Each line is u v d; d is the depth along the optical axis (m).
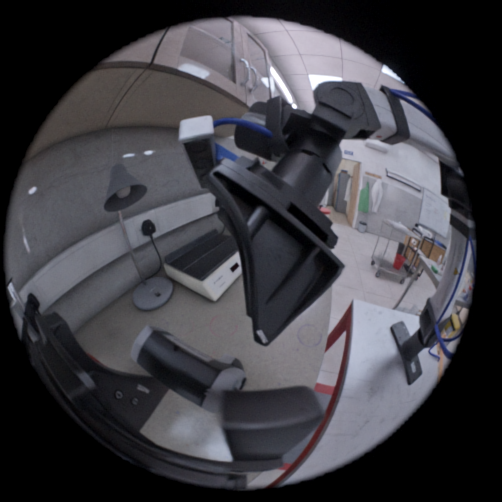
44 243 0.128
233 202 0.074
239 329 0.329
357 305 0.303
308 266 0.091
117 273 0.393
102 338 0.243
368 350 0.185
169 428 0.100
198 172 0.123
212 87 0.185
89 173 0.220
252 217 0.079
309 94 1.491
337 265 0.076
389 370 0.115
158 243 0.535
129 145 0.299
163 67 0.070
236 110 0.332
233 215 0.077
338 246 2.582
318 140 0.100
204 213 0.669
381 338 0.194
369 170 2.546
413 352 0.090
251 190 0.072
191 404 0.162
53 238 0.159
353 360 0.180
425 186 1.346
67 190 0.170
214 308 0.390
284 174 0.099
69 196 0.183
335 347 0.935
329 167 0.102
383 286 1.443
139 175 0.381
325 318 0.330
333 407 0.114
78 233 0.242
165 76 0.100
